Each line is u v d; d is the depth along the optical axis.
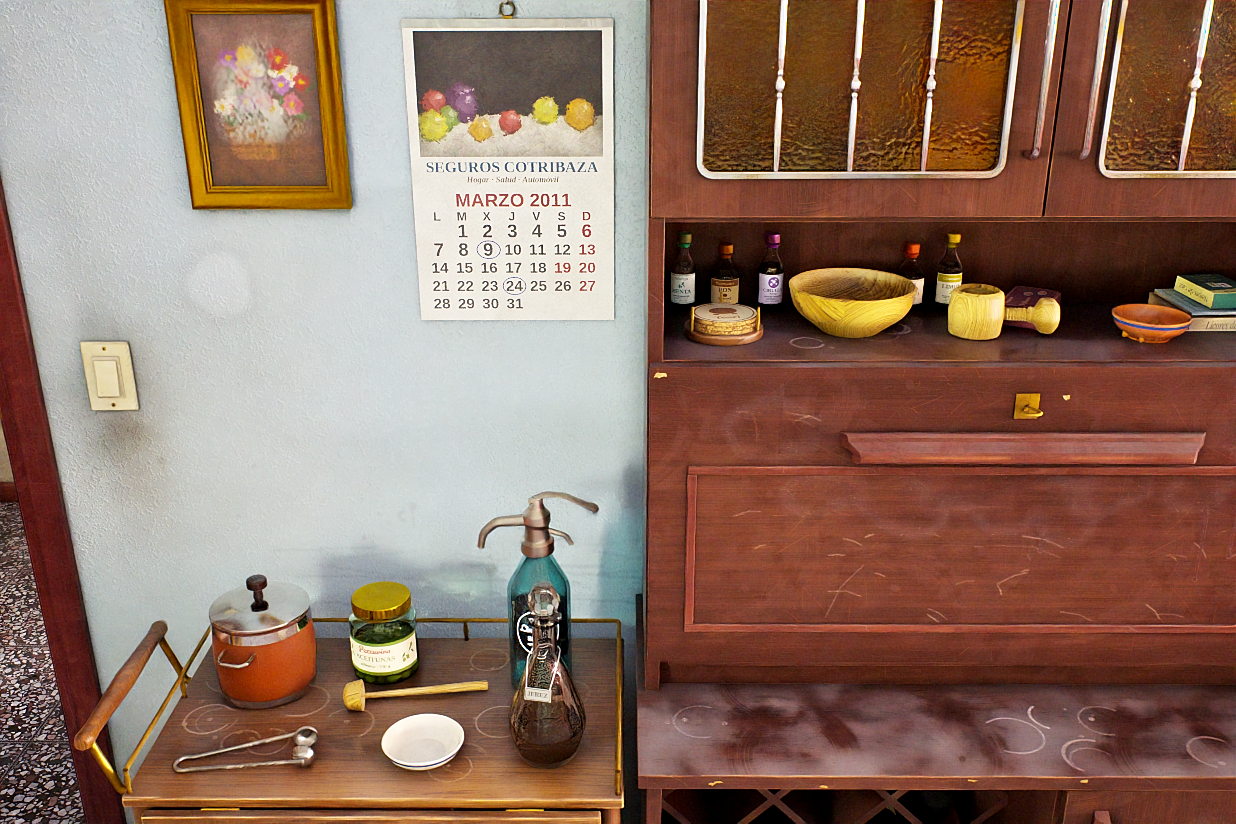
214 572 1.975
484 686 1.785
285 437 1.883
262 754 1.656
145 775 1.615
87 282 1.792
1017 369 1.513
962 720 1.655
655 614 1.652
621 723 1.718
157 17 1.649
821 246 1.741
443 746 1.661
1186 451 1.526
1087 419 1.538
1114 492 1.576
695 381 1.523
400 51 1.663
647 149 1.530
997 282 1.759
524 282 1.781
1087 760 1.574
